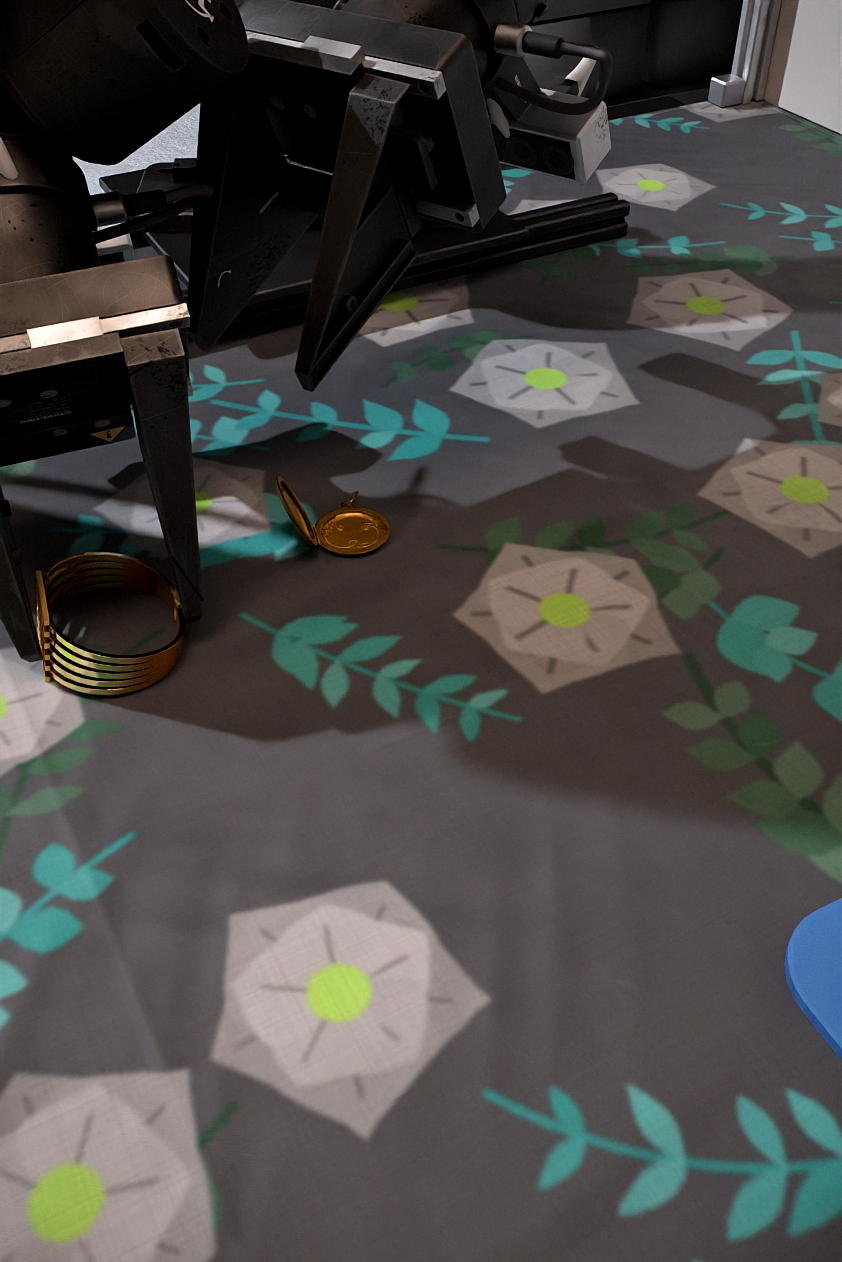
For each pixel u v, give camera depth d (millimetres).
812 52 824
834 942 334
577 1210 284
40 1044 316
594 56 418
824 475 514
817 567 467
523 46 429
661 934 341
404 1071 310
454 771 388
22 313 371
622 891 352
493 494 504
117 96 372
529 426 543
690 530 485
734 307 631
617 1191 287
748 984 329
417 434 538
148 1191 287
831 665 425
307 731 401
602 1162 292
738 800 378
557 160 498
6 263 378
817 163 785
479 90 404
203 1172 291
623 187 754
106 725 403
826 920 340
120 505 498
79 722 404
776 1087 307
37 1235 279
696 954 336
